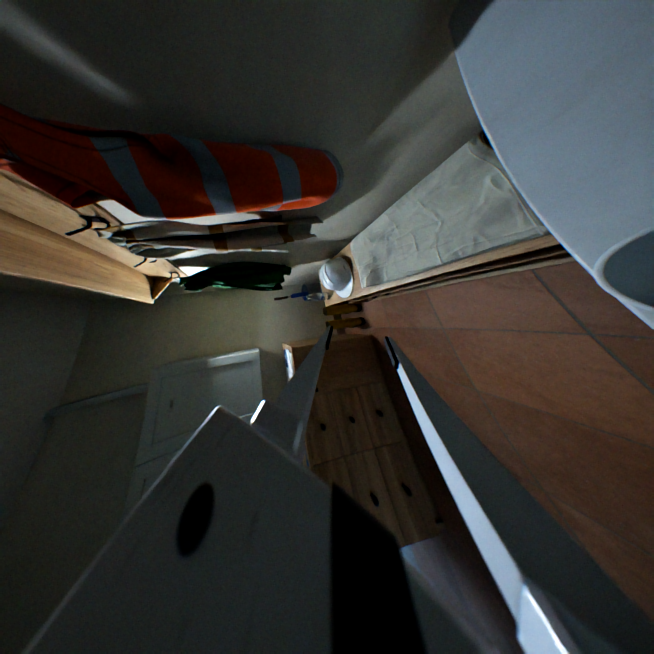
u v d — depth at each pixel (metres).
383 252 0.666
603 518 0.668
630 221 0.175
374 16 0.280
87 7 0.257
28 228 0.536
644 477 0.602
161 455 1.054
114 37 0.270
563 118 0.198
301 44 0.282
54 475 1.148
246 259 0.974
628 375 0.576
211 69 0.289
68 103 0.324
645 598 0.667
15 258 0.504
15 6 0.263
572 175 0.191
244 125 0.350
